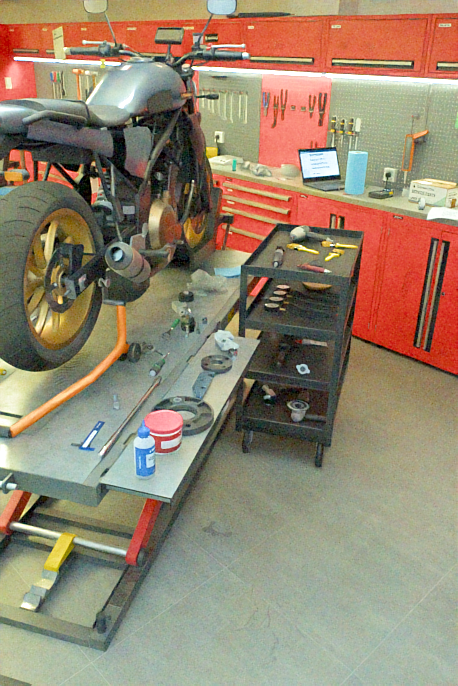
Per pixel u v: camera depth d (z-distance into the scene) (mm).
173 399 1955
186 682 1925
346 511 2666
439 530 2573
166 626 2110
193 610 2174
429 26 3468
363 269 4043
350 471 2923
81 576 2301
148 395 1994
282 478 2862
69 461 1684
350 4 3998
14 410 1913
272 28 4253
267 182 4436
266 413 3000
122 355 2204
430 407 3477
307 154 4284
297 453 3044
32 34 6521
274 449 3070
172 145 2545
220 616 2153
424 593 2268
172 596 2227
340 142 4427
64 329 2107
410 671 1979
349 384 3697
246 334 4317
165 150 2468
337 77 4294
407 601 2233
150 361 2237
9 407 1929
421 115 3928
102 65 5780
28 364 1884
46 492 1647
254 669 1971
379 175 4271
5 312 1727
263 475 2879
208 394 2035
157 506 2406
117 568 2335
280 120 4767
